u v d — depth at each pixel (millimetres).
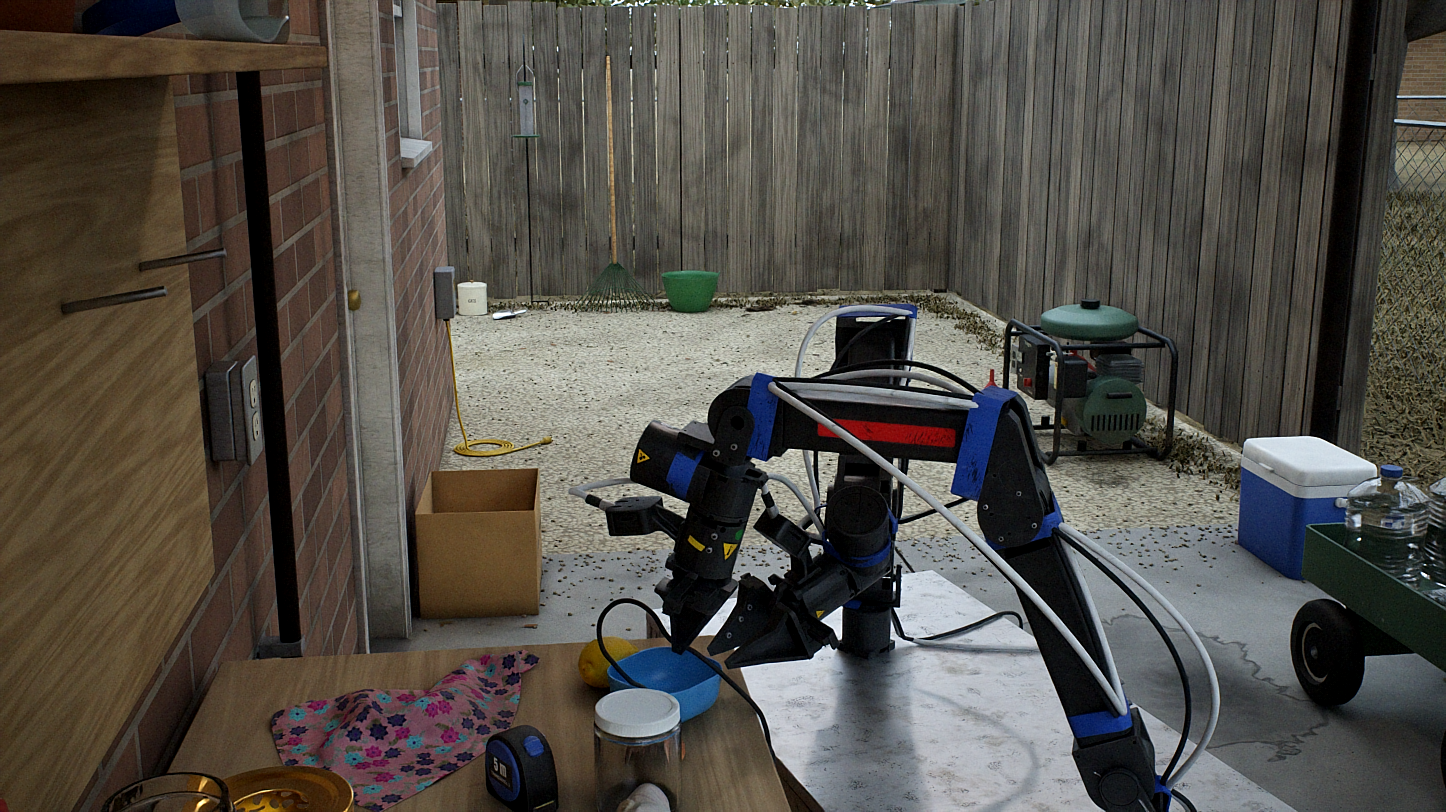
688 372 7022
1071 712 1278
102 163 1168
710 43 8782
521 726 1253
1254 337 5394
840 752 1554
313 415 2377
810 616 1443
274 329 1763
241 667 1533
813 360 7304
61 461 1044
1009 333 5852
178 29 1533
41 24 736
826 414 1221
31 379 987
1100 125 6785
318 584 2373
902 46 8949
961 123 8944
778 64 8868
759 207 9056
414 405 4363
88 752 1085
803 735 1592
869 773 1508
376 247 3554
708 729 1393
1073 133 7111
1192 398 5919
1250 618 3950
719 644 1466
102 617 1130
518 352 7492
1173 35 5983
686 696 1374
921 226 9233
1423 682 3546
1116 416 5413
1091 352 5830
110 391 1170
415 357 4457
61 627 1033
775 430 1290
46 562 1006
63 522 1044
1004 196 8181
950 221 9233
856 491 1455
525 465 5420
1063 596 1256
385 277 3579
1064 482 5212
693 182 8965
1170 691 3494
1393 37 4655
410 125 4981
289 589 1837
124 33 1235
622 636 3821
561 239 8929
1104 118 6735
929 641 1831
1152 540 4587
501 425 6008
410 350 4284
